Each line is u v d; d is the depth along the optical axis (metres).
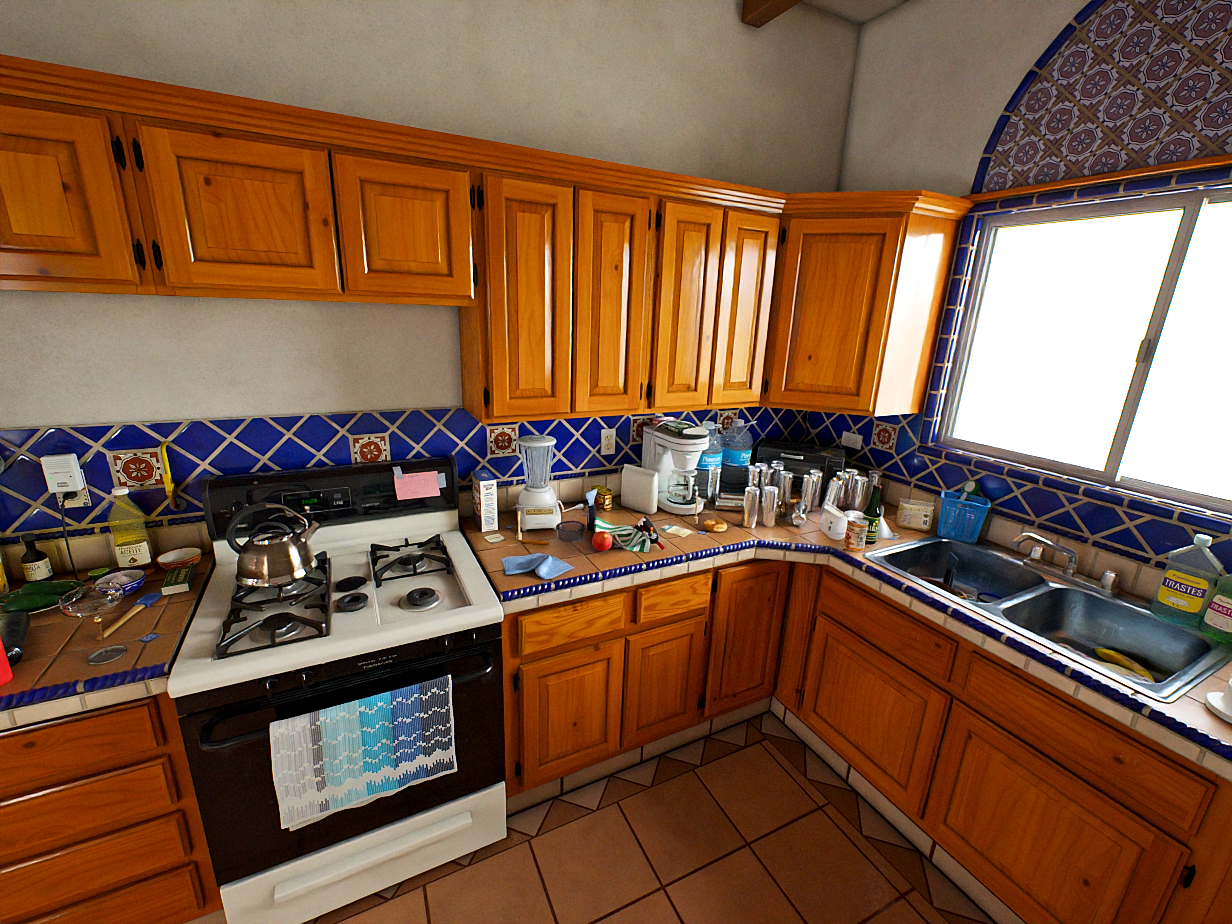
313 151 1.346
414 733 1.424
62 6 1.310
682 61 2.051
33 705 1.129
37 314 1.432
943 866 1.747
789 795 2.014
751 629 2.171
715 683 2.157
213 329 1.612
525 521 1.989
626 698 1.954
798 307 2.126
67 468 1.504
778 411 2.757
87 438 1.541
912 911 1.635
